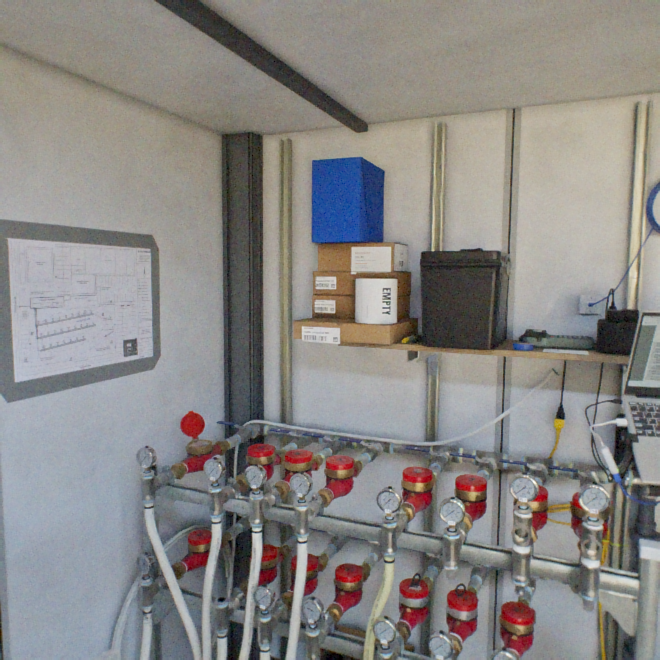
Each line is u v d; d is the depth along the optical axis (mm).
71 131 1690
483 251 1703
